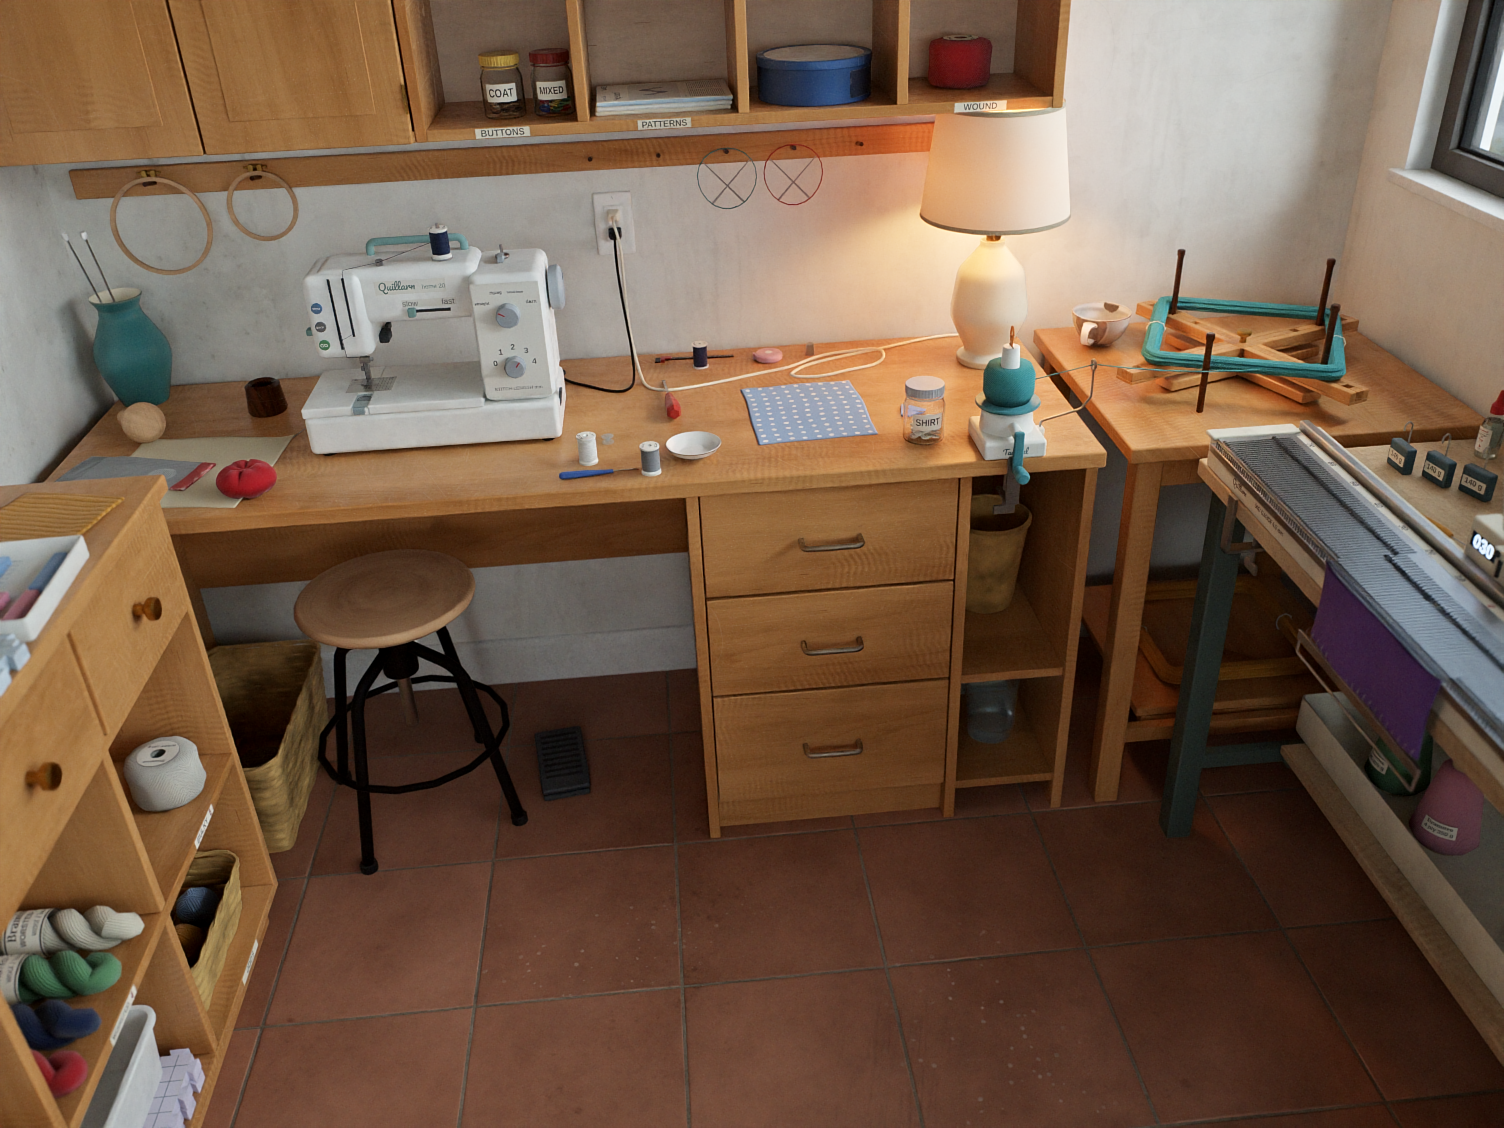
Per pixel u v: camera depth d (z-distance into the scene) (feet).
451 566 7.523
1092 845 7.521
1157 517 9.030
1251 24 7.390
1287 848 7.442
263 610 8.747
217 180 7.245
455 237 6.642
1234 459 6.096
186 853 5.928
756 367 7.725
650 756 8.393
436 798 8.100
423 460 6.731
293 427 7.176
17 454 6.685
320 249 7.551
